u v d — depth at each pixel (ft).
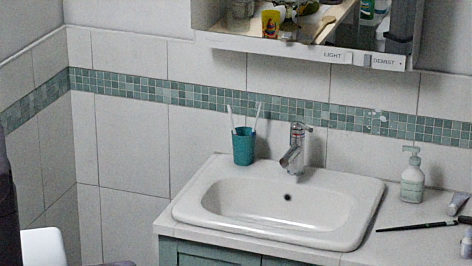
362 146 9.343
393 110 9.092
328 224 9.121
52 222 10.263
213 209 9.170
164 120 9.961
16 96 9.190
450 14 8.593
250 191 9.303
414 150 8.816
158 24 9.579
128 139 10.199
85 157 10.475
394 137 9.218
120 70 9.894
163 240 8.715
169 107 9.879
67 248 10.689
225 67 9.489
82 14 9.817
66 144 10.296
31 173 9.679
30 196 9.730
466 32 8.610
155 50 9.669
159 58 9.690
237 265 8.590
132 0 9.568
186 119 9.869
